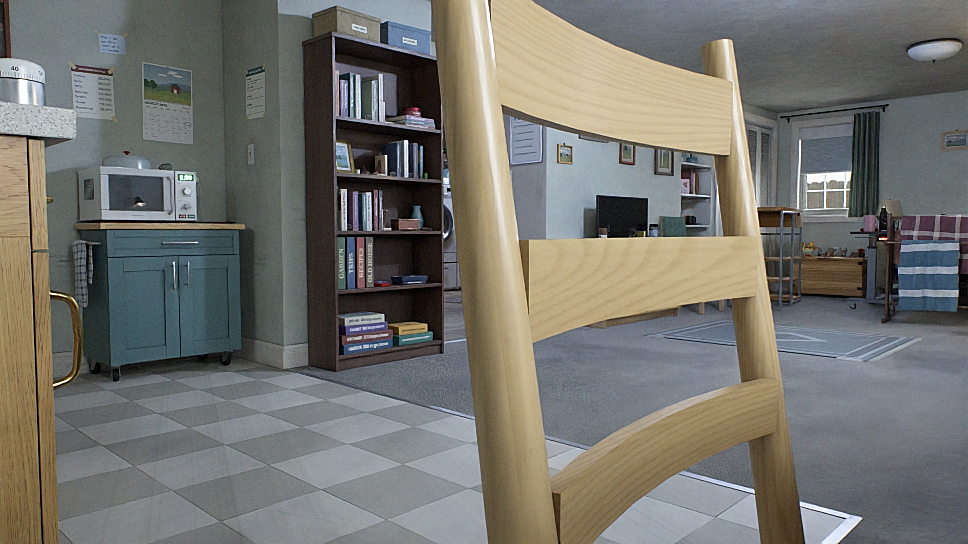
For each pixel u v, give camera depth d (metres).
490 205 0.329
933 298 5.366
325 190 3.689
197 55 4.042
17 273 0.863
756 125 8.250
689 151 0.577
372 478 2.096
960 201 7.328
